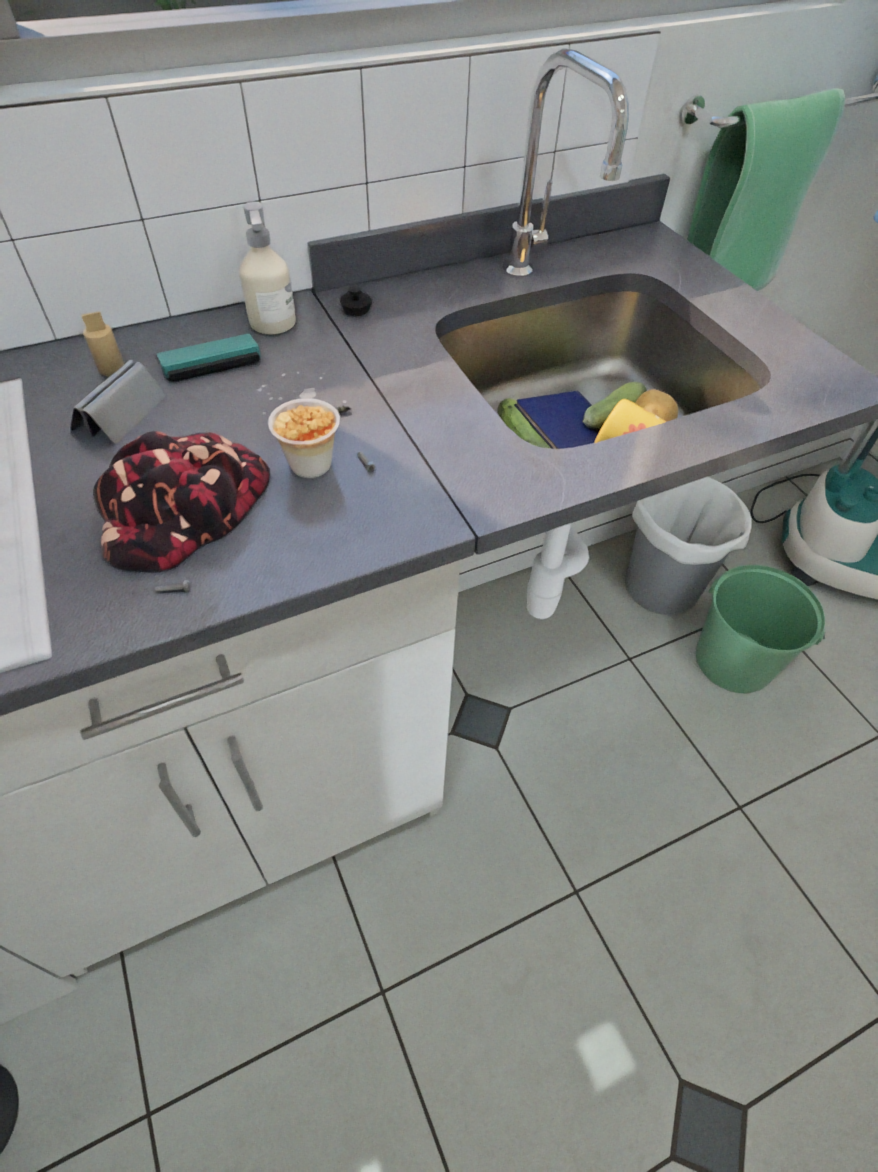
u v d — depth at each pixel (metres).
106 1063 1.190
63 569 0.716
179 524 0.720
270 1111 1.156
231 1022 1.231
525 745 1.570
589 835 1.450
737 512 1.670
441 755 1.207
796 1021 1.257
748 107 1.088
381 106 0.926
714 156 1.176
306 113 0.895
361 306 1.010
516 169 1.068
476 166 1.038
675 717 1.625
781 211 1.210
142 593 0.700
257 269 0.919
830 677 1.705
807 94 1.206
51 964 1.134
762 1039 1.239
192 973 1.275
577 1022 1.245
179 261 0.956
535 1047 1.221
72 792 0.822
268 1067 1.193
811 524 1.787
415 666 0.953
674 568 1.653
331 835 1.252
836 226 1.467
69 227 0.873
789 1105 1.182
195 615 0.685
